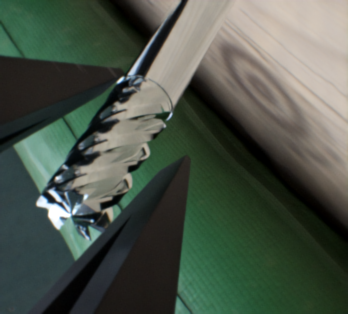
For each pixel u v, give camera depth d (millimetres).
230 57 288
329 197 261
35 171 334
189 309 220
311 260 225
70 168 108
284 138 275
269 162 304
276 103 265
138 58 129
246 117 304
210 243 230
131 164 112
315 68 222
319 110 234
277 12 228
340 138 229
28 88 100
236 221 235
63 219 111
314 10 205
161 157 268
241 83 290
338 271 227
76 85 110
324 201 268
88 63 324
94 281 99
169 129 285
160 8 346
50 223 446
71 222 288
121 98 120
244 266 219
